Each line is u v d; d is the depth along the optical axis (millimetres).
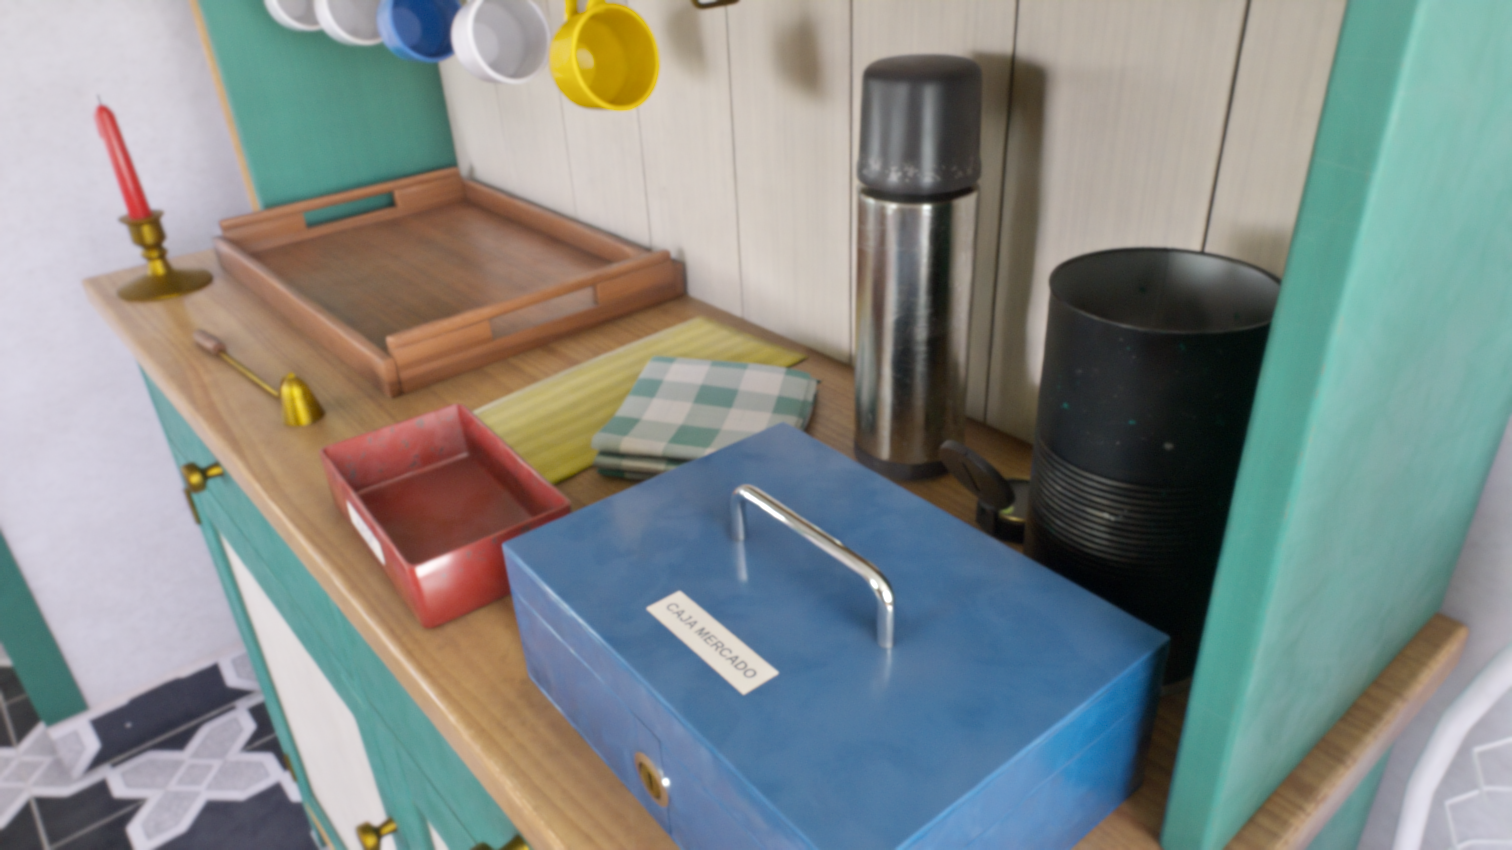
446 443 732
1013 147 656
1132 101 584
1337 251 298
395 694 715
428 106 1254
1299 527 349
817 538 440
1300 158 527
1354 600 433
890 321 639
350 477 698
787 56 783
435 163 1285
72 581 1583
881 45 709
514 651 565
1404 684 517
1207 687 389
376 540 609
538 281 1023
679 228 975
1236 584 363
